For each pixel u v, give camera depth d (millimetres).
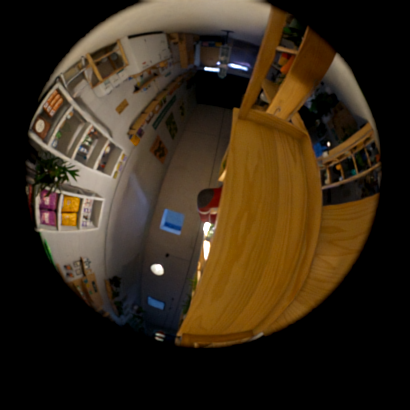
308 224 224
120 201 2130
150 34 635
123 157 1660
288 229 233
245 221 251
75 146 637
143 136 2650
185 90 4421
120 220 2115
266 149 339
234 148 334
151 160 3440
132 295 1573
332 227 126
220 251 220
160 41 944
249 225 246
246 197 276
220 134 6029
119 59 716
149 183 3606
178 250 3712
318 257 118
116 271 1434
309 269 108
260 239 229
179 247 3772
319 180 231
